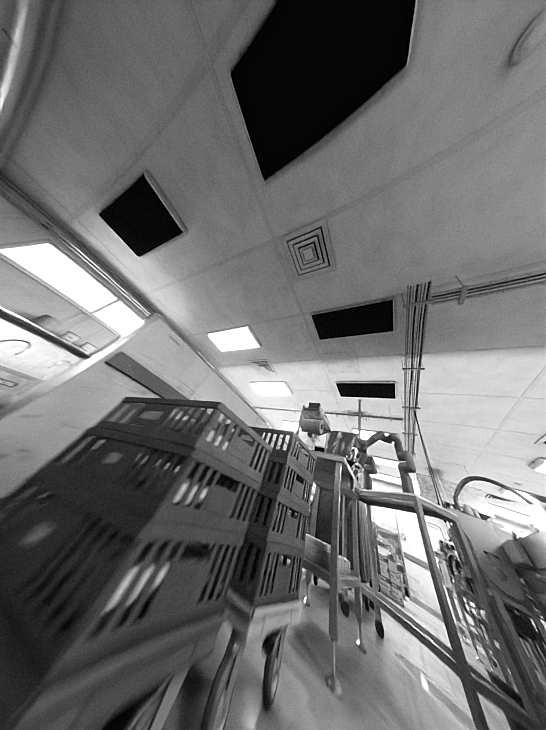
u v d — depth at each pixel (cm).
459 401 364.2
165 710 48.0
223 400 233.2
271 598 72.0
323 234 221.7
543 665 176.6
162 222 260.0
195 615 49.3
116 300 372.2
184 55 172.7
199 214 246.2
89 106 213.6
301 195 202.8
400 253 215.6
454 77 147.3
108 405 139.7
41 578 41.6
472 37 140.4
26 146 260.5
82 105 215.2
